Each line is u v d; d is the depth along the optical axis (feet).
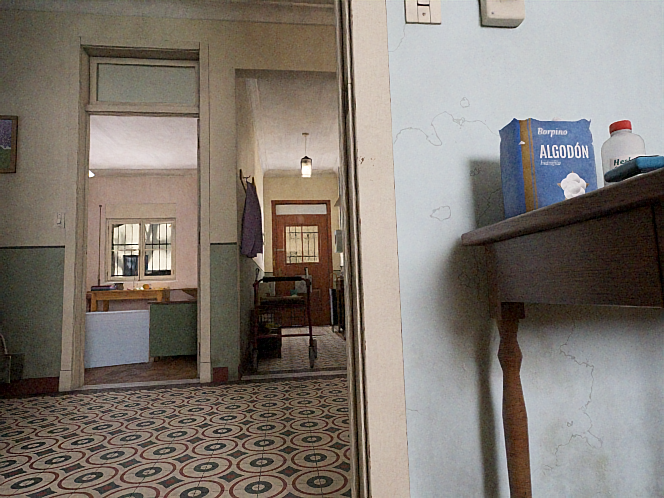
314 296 24.922
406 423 2.366
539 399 2.529
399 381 2.382
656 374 2.635
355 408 2.530
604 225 1.506
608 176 1.565
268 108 16.779
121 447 5.745
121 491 4.440
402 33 2.671
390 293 2.428
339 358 12.644
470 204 2.606
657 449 2.584
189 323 13.436
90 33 10.388
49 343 9.555
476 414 2.474
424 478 2.400
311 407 7.376
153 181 24.491
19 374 8.931
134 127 18.239
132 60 10.823
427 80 2.658
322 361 12.208
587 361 2.590
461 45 2.711
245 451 5.425
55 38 10.276
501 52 2.740
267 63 10.847
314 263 25.116
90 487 4.566
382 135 2.522
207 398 8.286
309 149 21.733
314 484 4.431
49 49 10.232
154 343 13.250
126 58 10.810
